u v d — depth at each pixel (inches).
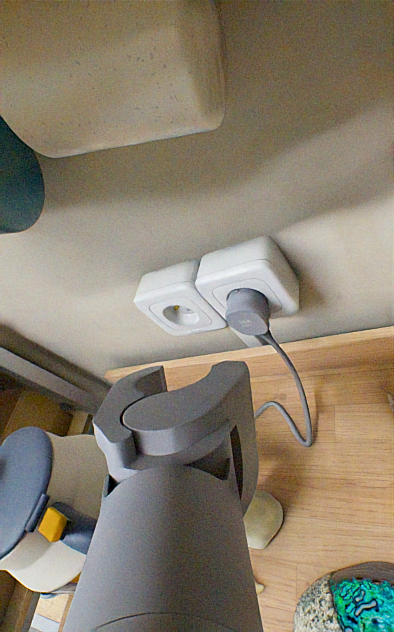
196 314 17.18
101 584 4.45
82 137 7.10
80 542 11.21
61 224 15.23
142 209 13.85
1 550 11.99
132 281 17.76
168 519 5.17
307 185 11.87
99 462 14.85
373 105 9.60
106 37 5.64
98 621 3.98
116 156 12.11
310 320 18.09
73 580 13.44
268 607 15.02
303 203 12.47
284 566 15.49
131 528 5.12
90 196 13.72
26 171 10.64
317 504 16.07
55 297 20.13
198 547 4.81
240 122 10.52
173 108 6.31
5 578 23.63
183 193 12.93
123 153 11.98
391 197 11.75
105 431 7.06
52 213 14.78
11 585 23.85
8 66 6.16
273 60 9.11
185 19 5.40
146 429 6.94
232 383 8.48
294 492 16.85
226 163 11.68
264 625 14.77
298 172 11.54
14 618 22.76
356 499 15.38
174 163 11.98
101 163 12.43
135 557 4.62
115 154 12.05
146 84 5.98
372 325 17.62
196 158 11.70
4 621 23.05
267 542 15.96
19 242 16.66
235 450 8.73
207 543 4.94
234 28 8.69
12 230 10.21
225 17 8.55
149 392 10.00
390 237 13.08
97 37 5.67
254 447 9.61
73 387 27.26
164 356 24.11
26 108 6.58
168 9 5.31
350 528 14.95
